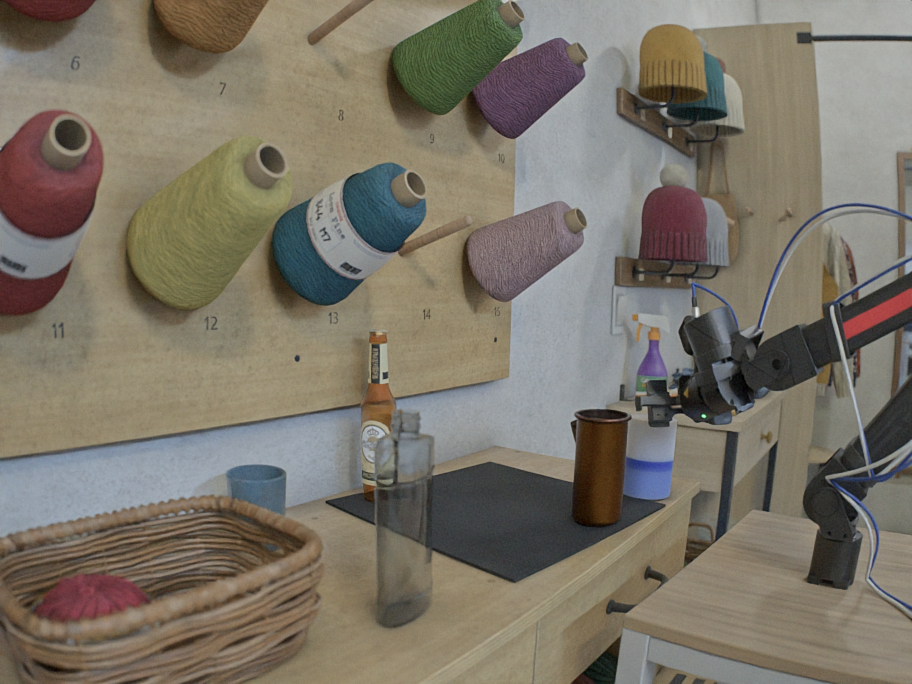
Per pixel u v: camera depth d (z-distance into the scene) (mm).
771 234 2076
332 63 857
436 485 1010
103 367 631
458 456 1200
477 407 1238
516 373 1338
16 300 481
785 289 2058
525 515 886
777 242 2066
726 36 2110
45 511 598
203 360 737
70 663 333
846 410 2998
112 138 616
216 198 556
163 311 689
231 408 772
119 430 649
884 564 710
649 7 1840
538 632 657
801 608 628
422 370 1058
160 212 590
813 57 1931
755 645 563
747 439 1604
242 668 453
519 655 628
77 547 497
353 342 933
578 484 846
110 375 638
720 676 577
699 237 1602
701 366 773
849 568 661
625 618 649
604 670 1044
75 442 604
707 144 2189
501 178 1200
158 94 654
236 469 753
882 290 634
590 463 831
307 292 781
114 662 349
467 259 1134
